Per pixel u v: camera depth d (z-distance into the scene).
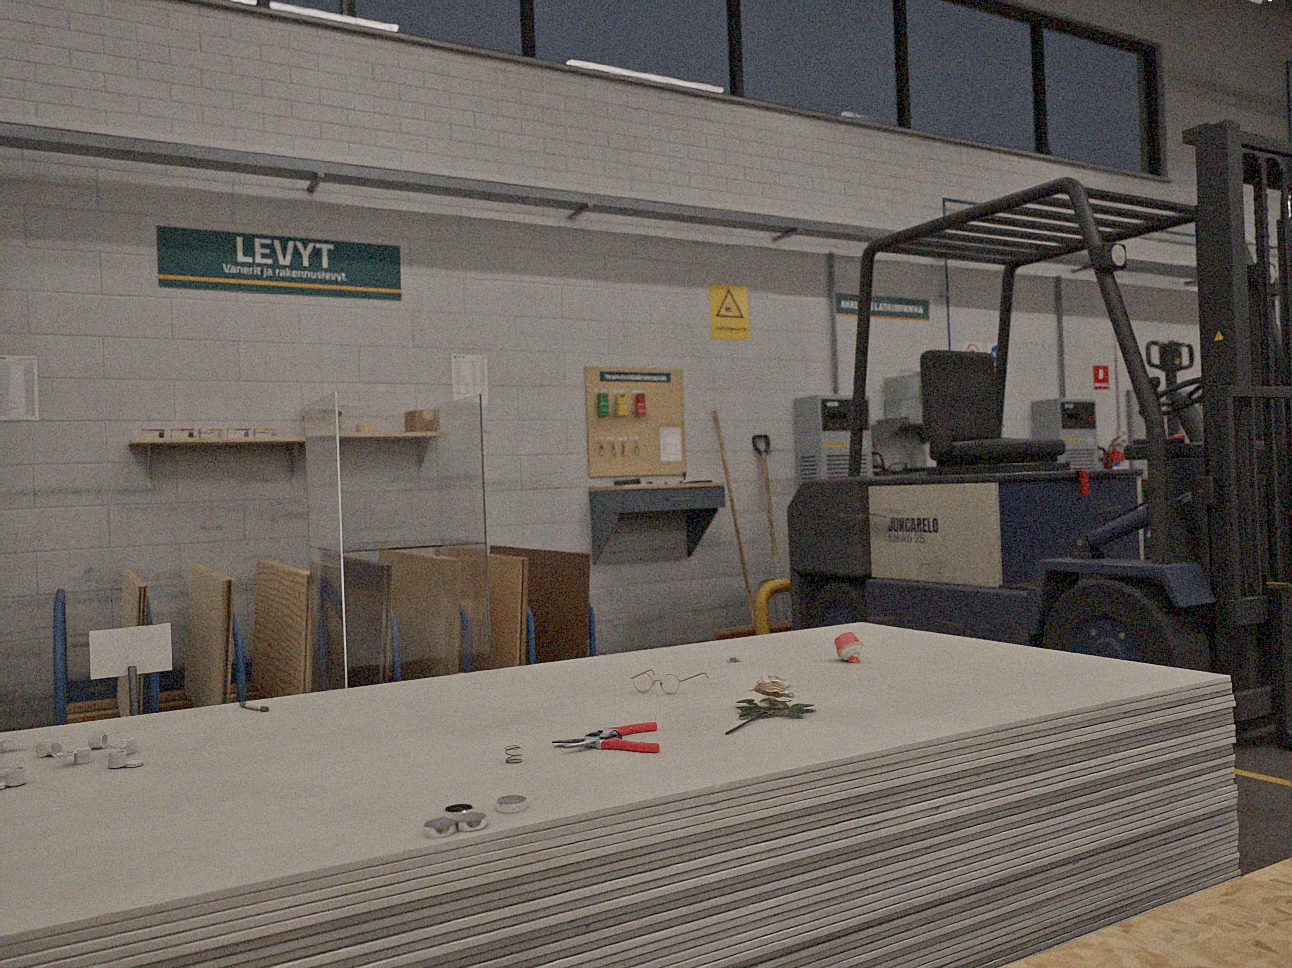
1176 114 8.956
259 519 5.121
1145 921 1.289
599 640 6.041
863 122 7.117
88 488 4.753
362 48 5.437
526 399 5.850
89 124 4.749
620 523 6.130
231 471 5.062
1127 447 3.819
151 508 4.881
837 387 6.922
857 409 5.043
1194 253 9.034
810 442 6.659
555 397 5.941
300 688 3.938
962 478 4.491
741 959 1.569
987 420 5.167
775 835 1.616
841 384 7.004
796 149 6.864
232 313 5.083
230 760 1.823
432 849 1.345
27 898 1.211
